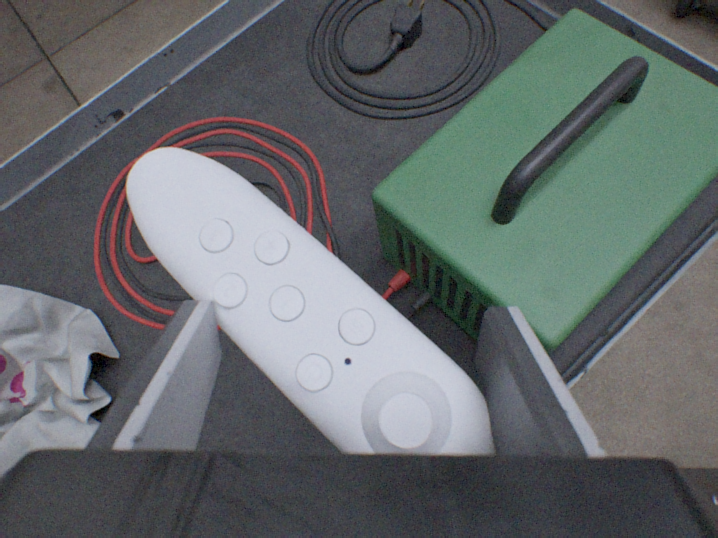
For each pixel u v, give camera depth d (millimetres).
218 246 133
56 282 475
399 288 406
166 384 100
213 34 545
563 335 280
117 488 65
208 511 63
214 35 547
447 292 354
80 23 1841
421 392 119
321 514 63
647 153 312
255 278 132
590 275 289
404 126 489
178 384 107
